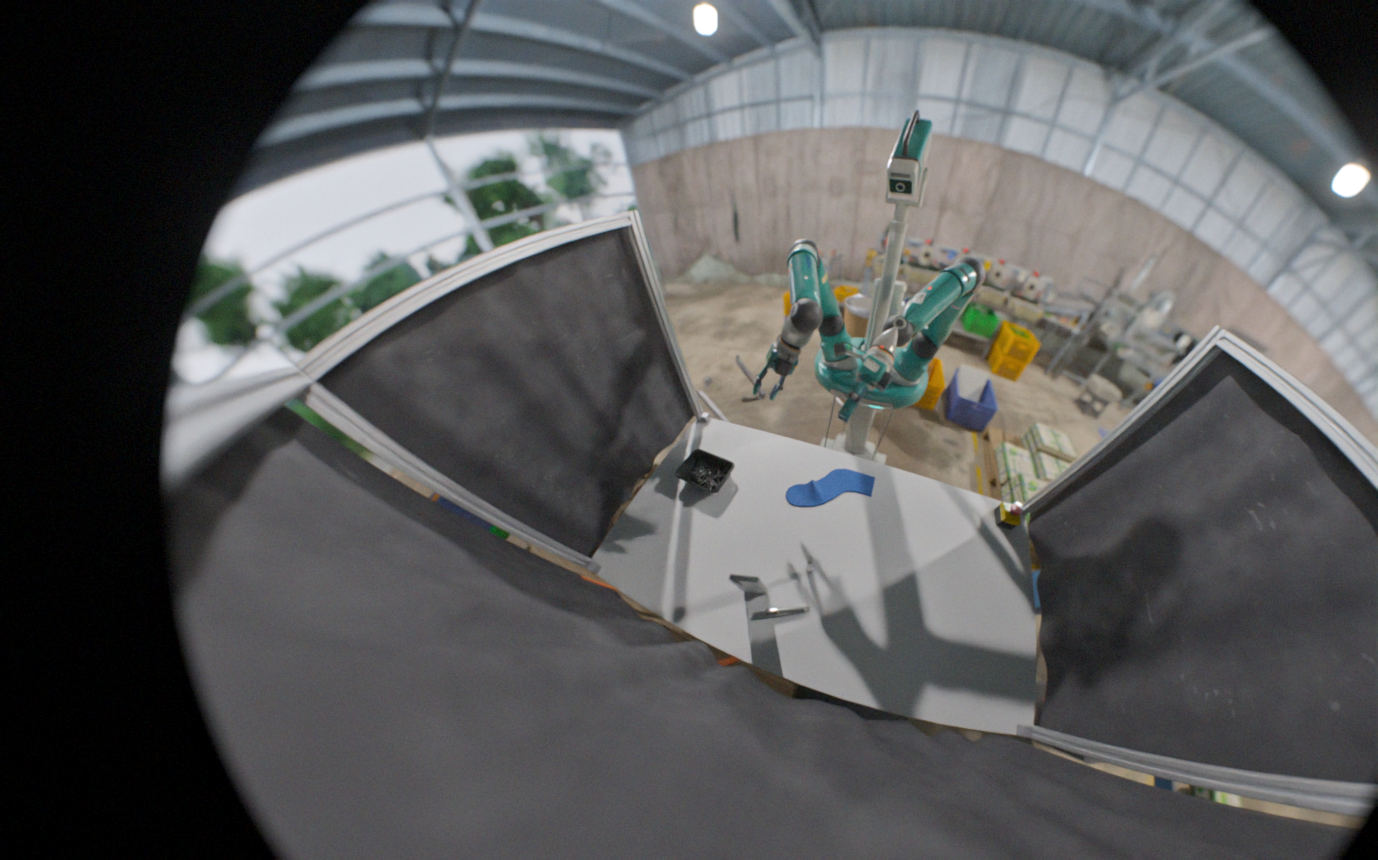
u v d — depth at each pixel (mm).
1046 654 486
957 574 643
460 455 277
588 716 130
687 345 3103
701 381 2552
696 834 72
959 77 1361
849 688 489
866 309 1592
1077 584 471
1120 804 114
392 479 168
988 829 115
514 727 77
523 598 231
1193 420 248
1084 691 344
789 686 854
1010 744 343
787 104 2169
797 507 762
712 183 3323
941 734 412
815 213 3455
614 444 667
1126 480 399
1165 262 1683
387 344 132
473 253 4741
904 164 377
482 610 144
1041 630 527
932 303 451
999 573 639
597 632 298
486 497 342
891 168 392
